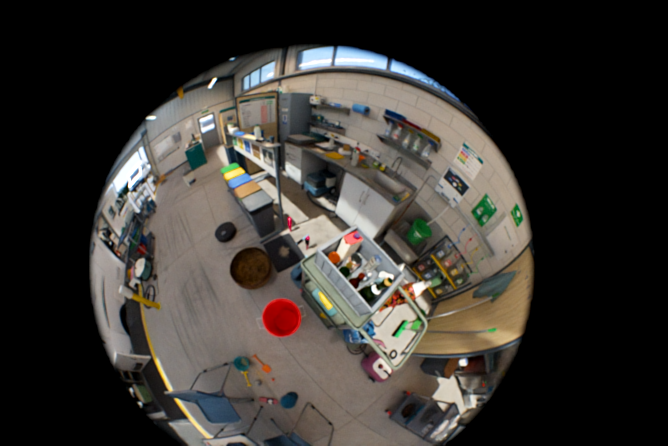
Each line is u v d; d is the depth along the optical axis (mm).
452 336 822
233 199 2295
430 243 1583
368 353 1383
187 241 1829
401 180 1439
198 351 1184
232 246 1849
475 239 909
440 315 1182
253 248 1616
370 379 1186
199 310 1413
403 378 1215
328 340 1436
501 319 277
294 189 2492
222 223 1913
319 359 1336
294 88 1220
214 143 4123
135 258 1535
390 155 1325
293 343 1395
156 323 1173
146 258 1415
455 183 775
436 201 1199
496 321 336
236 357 1145
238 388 1076
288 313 1530
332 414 1020
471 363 867
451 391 918
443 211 1068
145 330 1042
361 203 1579
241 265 1689
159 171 2707
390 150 1272
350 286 610
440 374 893
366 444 695
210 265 1693
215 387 1016
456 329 835
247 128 1566
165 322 1228
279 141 2359
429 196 1247
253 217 1523
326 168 2400
